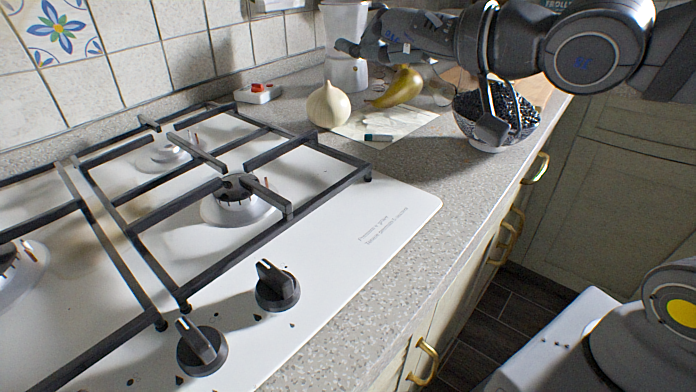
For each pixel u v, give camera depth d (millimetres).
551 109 611
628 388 390
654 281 352
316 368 229
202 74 654
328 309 265
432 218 359
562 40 212
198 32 613
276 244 328
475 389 840
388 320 260
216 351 216
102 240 301
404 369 518
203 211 369
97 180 438
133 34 522
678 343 343
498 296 1310
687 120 747
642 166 847
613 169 901
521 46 236
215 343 221
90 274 296
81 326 250
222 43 658
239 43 688
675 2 1020
